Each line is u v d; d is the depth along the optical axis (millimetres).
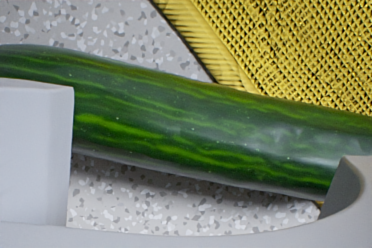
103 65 172
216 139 170
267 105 174
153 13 191
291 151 171
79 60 171
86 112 168
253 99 175
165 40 194
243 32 191
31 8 192
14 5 192
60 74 168
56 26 194
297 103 178
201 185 215
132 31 194
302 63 194
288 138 172
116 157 179
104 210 221
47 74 168
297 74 195
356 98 198
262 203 217
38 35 196
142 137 170
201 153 172
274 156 171
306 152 171
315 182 174
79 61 171
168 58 197
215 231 222
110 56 197
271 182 177
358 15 187
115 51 197
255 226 221
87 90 168
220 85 178
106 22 193
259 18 189
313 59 193
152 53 196
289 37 191
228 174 177
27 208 87
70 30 195
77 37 195
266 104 175
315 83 196
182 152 172
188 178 214
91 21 193
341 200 62
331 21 189
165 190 216
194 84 174
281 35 191
